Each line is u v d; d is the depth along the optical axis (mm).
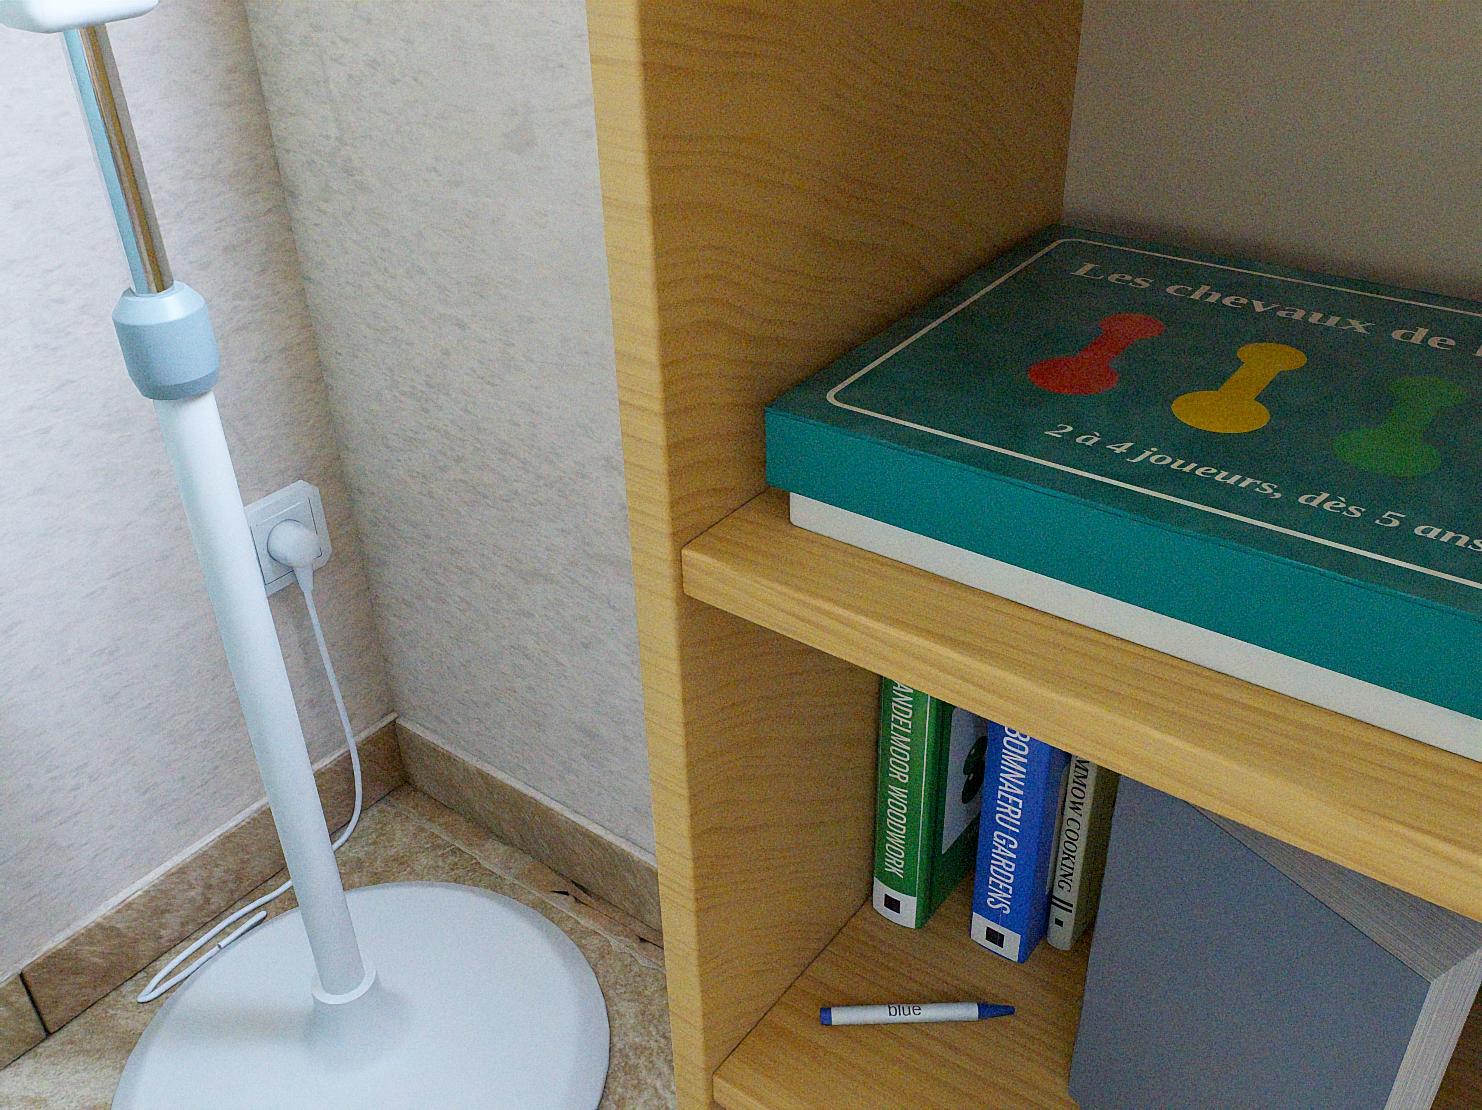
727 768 537
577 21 787
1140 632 402
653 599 475
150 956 1160
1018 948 655
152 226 692
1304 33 532
